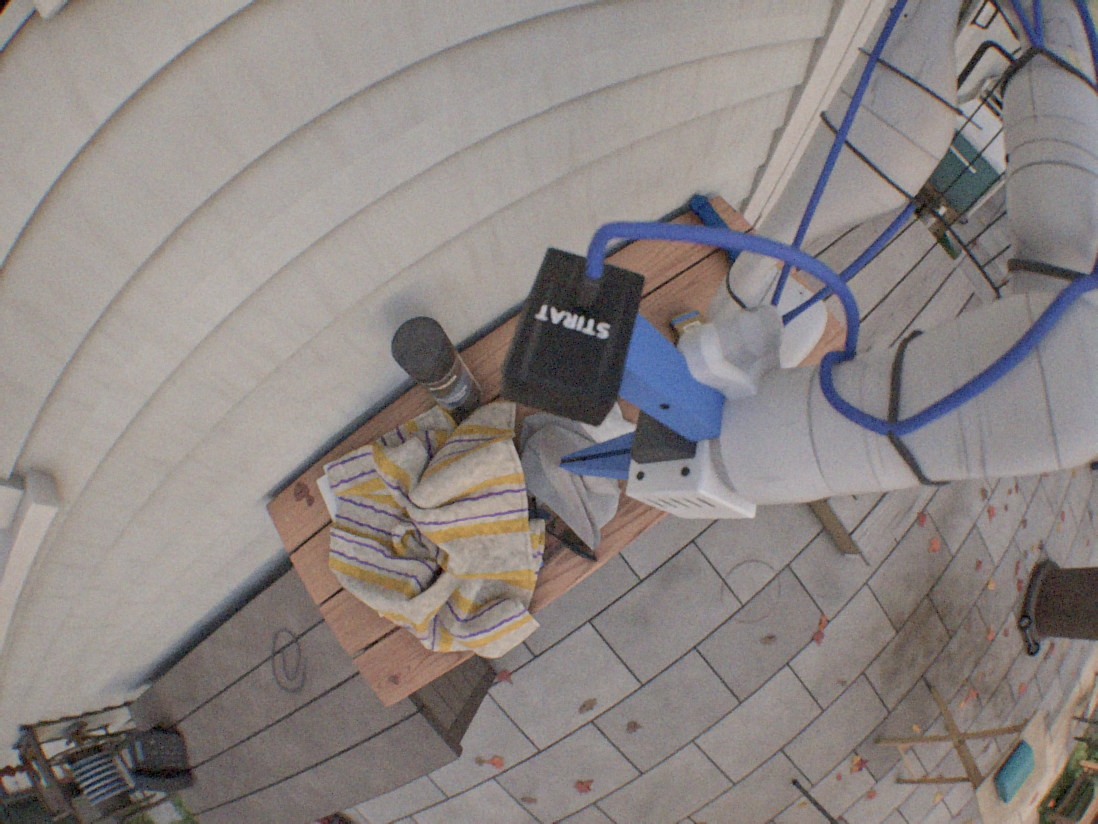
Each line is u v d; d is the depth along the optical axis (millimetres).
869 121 205
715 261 747
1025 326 100
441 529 545
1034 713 662
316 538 617
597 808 1203
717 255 750
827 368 182
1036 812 915
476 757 1246
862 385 171
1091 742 859
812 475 194
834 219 275
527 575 575
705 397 221
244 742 695
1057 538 1440
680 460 253
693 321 694
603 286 187
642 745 1273
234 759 675
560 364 172
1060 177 83
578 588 1412
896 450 150
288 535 615
